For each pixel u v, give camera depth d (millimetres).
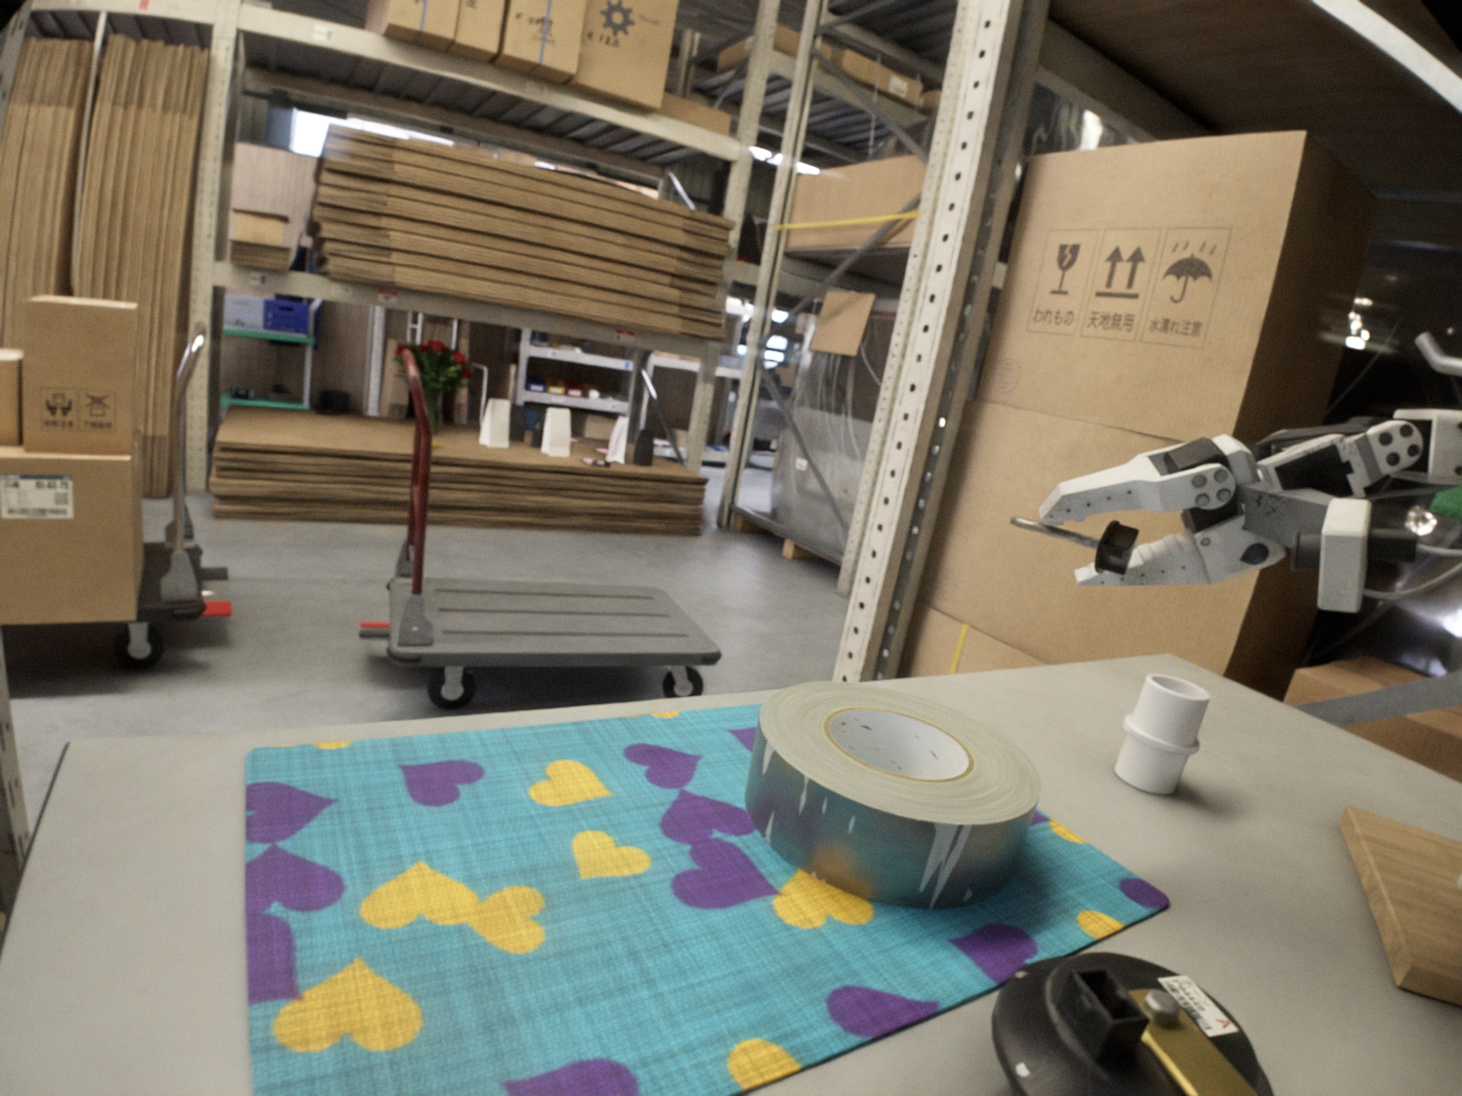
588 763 396
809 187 4240
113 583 1699
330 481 3500
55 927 227
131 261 3066
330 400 6075
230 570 2729
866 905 324
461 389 6224
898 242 3655
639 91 3924
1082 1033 214
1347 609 289
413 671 2229
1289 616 1056
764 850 350
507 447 4333
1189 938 333
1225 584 985
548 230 3850
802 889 327
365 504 3594
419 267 3591
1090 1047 209
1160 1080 202
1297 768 547
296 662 2145
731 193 4496
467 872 301
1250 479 355
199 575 2097
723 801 383
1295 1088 248
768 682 2603
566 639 2126
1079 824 422
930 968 292
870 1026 259
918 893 324
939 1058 251
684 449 7395
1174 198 1026
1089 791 463
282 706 1902
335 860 292
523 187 3702
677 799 378
